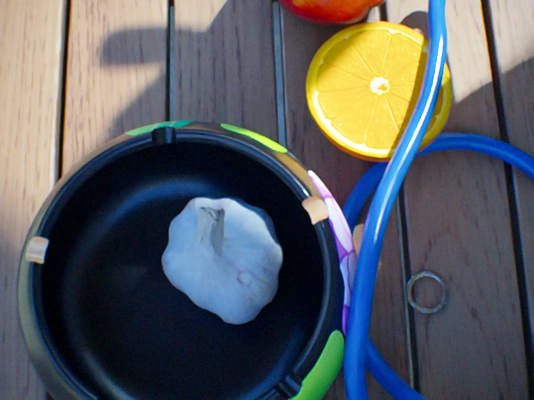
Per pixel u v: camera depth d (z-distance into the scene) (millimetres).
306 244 419
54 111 460
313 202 372
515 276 432
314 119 421
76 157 452
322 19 434
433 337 423
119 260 422
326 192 382
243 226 376
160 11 479
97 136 456
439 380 416
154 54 471
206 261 367
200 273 372
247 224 378
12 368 418
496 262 434
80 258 418
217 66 468
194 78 466
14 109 460
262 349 409
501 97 465
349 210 433
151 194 430
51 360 346
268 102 462
